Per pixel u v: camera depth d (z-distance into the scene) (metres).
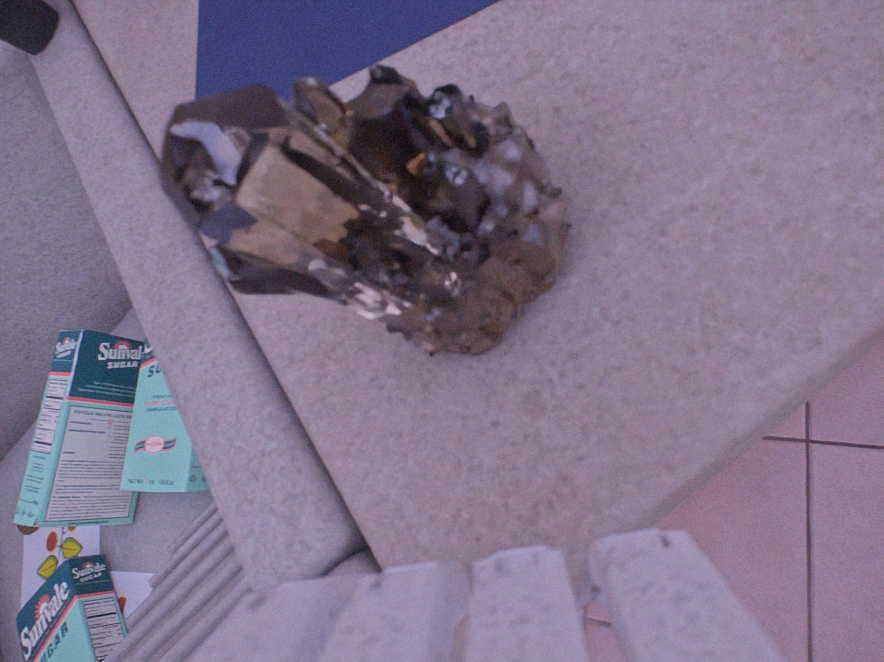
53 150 0.501
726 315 0.155
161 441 0.521
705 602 0.072
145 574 0.556
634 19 0.188
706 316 0.157
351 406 0.205
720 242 0.160
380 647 0.076
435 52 0.225
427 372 0.194
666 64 0.179
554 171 0.189
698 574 0.079
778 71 0.163
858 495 0.814
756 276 0.154
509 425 0.176
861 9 0.157
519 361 0.179
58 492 0.518
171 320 0.263
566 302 0.177
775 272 0.152
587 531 0.160
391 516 0.188
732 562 0.865
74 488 0.529
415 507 0.185
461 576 0.121
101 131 0.330
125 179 0.307
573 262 0.179
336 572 0.196
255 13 0.286
